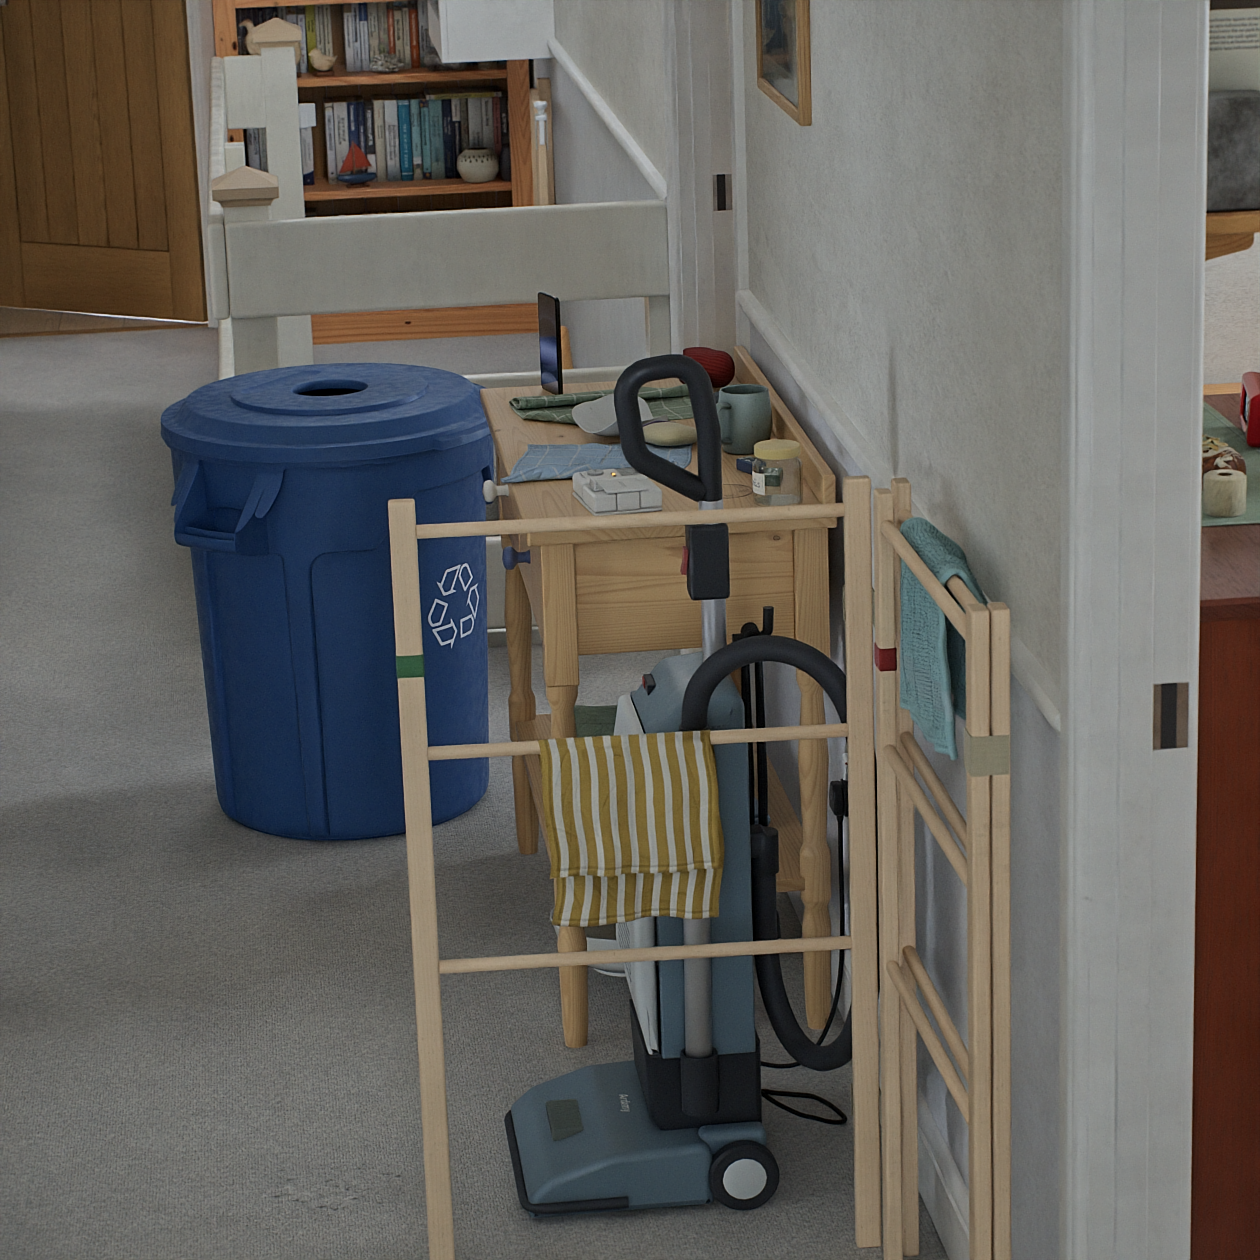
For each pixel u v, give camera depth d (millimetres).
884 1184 4375
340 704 5900
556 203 9412
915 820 4550
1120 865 3554
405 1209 4616
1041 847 3790
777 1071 5010
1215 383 5794
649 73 7029
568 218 6808
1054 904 3743
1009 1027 3764
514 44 9119
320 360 9795
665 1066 4575
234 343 6830
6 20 10347
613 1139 4589
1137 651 3489
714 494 4446
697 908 4323
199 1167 4758
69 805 6214
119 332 10257
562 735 4968
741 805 4454
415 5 9919
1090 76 3333
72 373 9726
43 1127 4898
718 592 4476
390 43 9942
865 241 4646
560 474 5106
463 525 4150
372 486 5776
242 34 9892
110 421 9139
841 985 5174
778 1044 5103
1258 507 3939
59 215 10455
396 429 5787
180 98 10140
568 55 8781
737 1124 4593
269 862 5902
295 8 9889
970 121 3918
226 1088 5009
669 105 6614
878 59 4465
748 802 4455
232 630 5926
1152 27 3310
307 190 9947
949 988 4387
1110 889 3573
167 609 7410
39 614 7402
